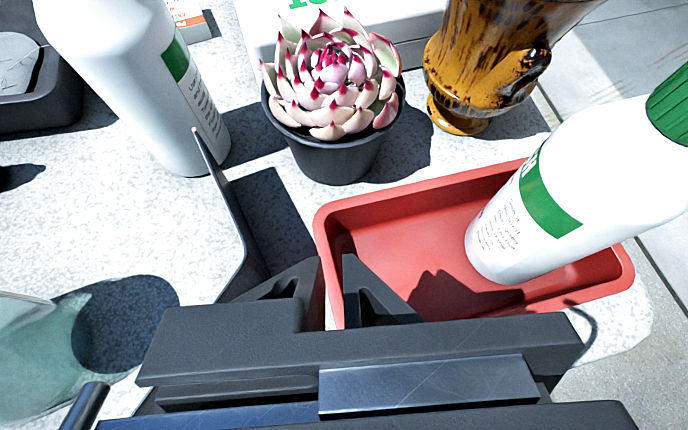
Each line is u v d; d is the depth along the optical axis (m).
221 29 0.406
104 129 0.343
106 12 0.185
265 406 0.068
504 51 0.245
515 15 0.211
